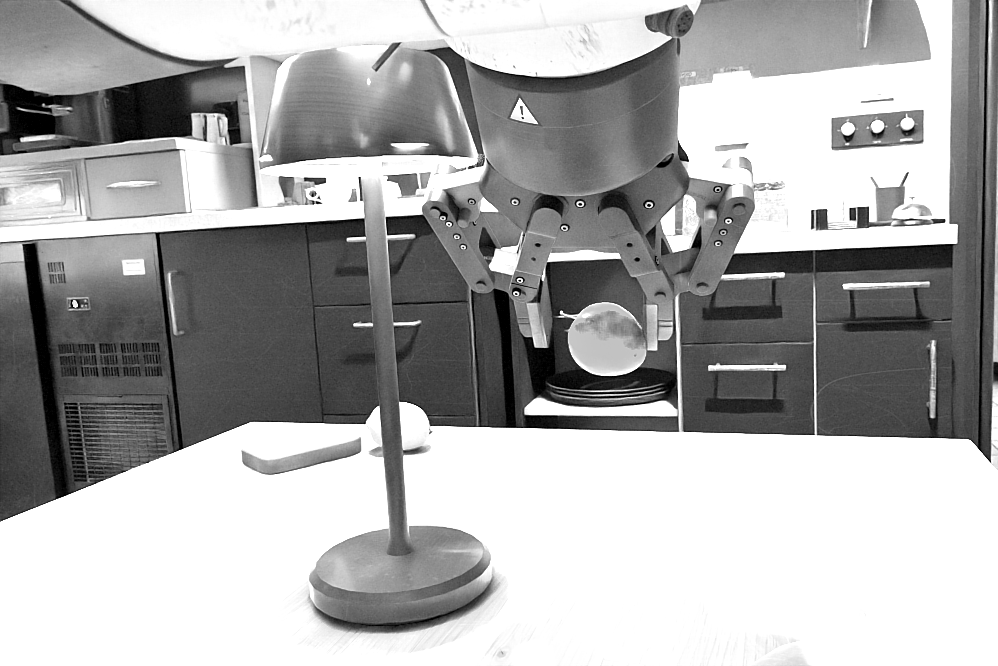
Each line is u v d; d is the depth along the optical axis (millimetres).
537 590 430
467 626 395
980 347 2166
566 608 408
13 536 560
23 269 2275
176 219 2087
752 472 607
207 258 2103
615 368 372
